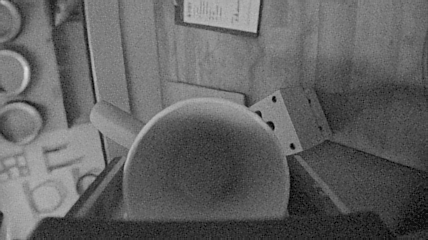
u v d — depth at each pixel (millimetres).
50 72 3655
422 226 114
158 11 543
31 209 3840
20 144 3411
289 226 57
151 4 660
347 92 241
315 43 258
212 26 392
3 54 3176
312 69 268
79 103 4041
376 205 232
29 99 3535
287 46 288
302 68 278
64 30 3652
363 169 238
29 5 3256
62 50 3644
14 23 3025
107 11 573
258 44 324
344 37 232
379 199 228
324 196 86
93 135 4335
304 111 228
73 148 4152
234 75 376
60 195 4148
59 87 3566
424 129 189
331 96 256
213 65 415
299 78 284
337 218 59
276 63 306
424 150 191
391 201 218
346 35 229
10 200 3610
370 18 208
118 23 596
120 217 106
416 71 186
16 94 3278
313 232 55
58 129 3902
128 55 652
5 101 3318
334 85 250
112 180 98
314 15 252
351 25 223
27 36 3337
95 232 53
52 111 3790
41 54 3517
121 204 108
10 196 3602
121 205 108
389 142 215
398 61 196
